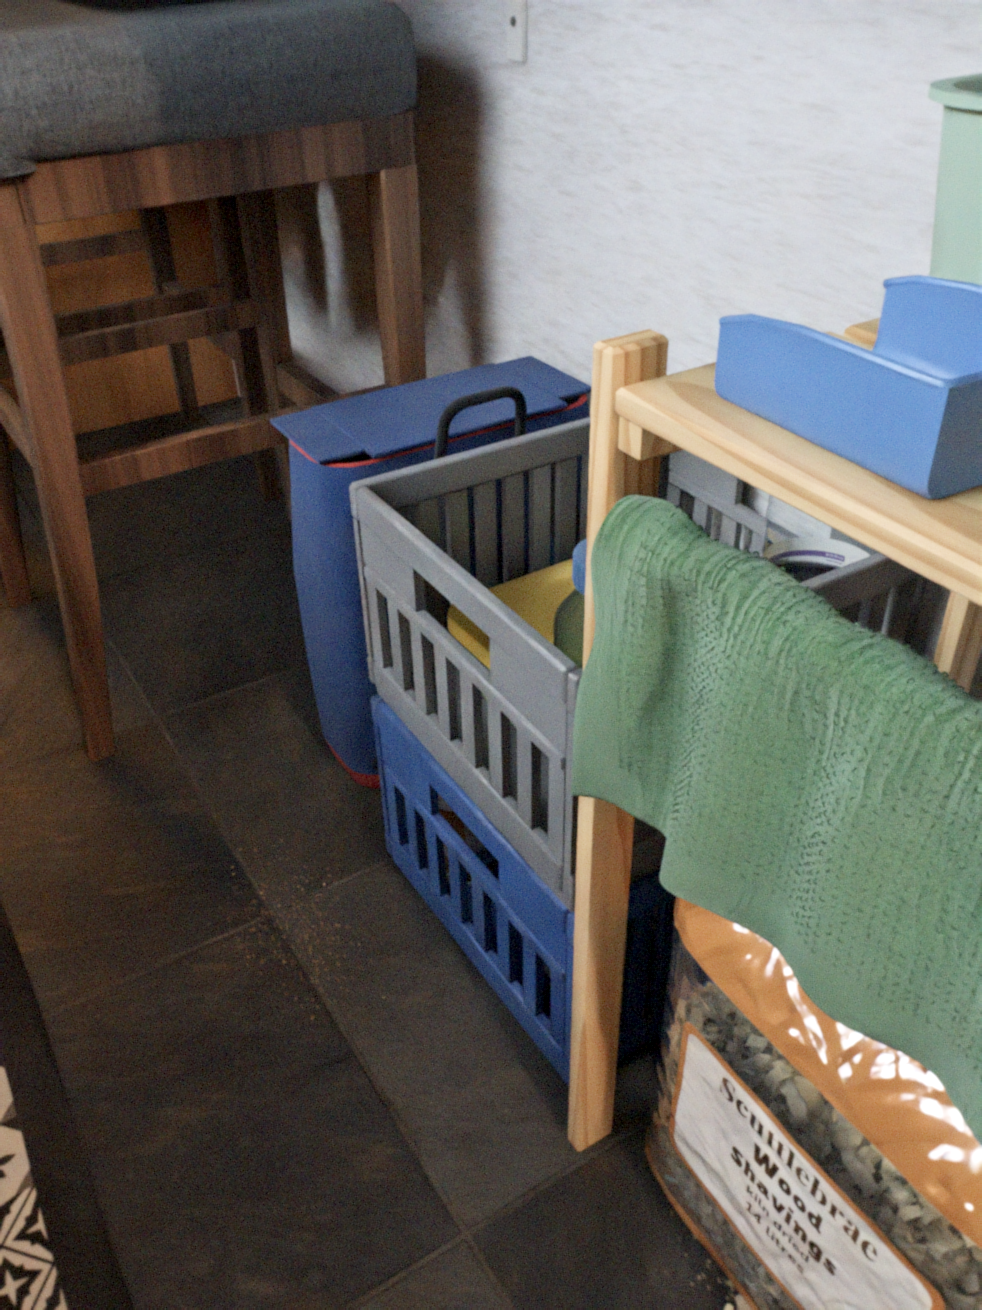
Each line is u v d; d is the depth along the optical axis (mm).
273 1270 704
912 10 633
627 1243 712
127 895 973
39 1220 732
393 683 839
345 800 1068
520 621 628
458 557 861
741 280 819
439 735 787
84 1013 871
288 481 1497
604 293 966
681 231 857
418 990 881
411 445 888
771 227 777
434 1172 755
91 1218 732
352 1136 778
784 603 402
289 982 890
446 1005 868
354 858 1003
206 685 1230
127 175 871
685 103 810
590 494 478
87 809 1067
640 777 529
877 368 345
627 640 478
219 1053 837
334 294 1472
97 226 1682
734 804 448
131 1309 684
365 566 811
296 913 951
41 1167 763
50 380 913
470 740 742
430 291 1239
